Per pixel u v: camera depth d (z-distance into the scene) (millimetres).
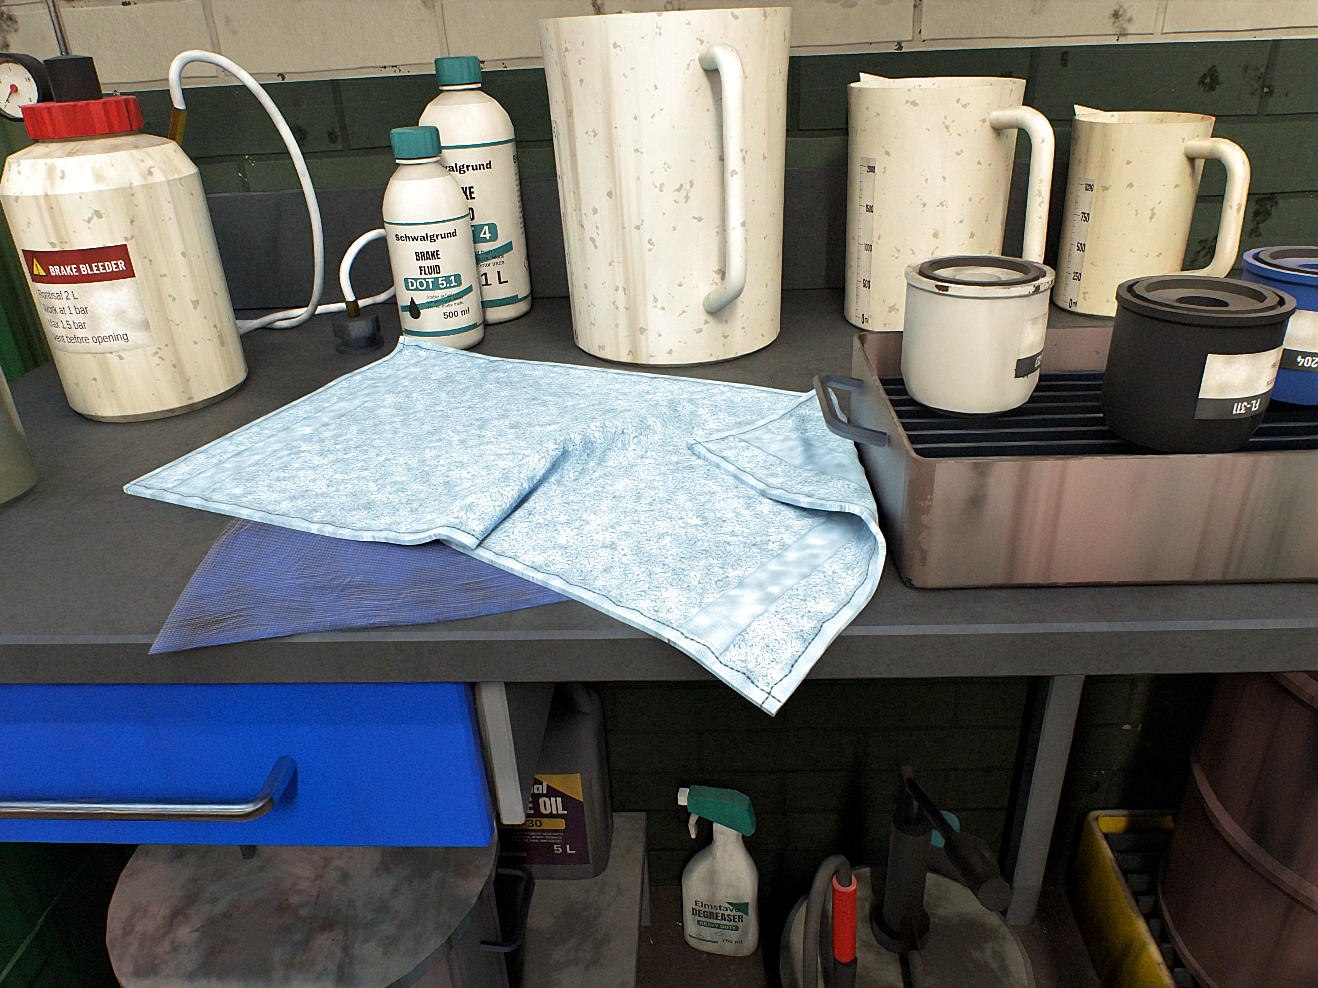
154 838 529
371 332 841
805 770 1292
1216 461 417
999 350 493
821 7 869
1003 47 878
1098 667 434
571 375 749
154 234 668
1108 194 790
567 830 1146
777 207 759
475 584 479
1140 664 433
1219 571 443
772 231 759
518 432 648
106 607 476
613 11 878
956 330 494
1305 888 891
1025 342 495
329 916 733
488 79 910
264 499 571
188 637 447
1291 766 880
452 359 800
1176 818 1149
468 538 499
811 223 937
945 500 432
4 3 894
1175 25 863
